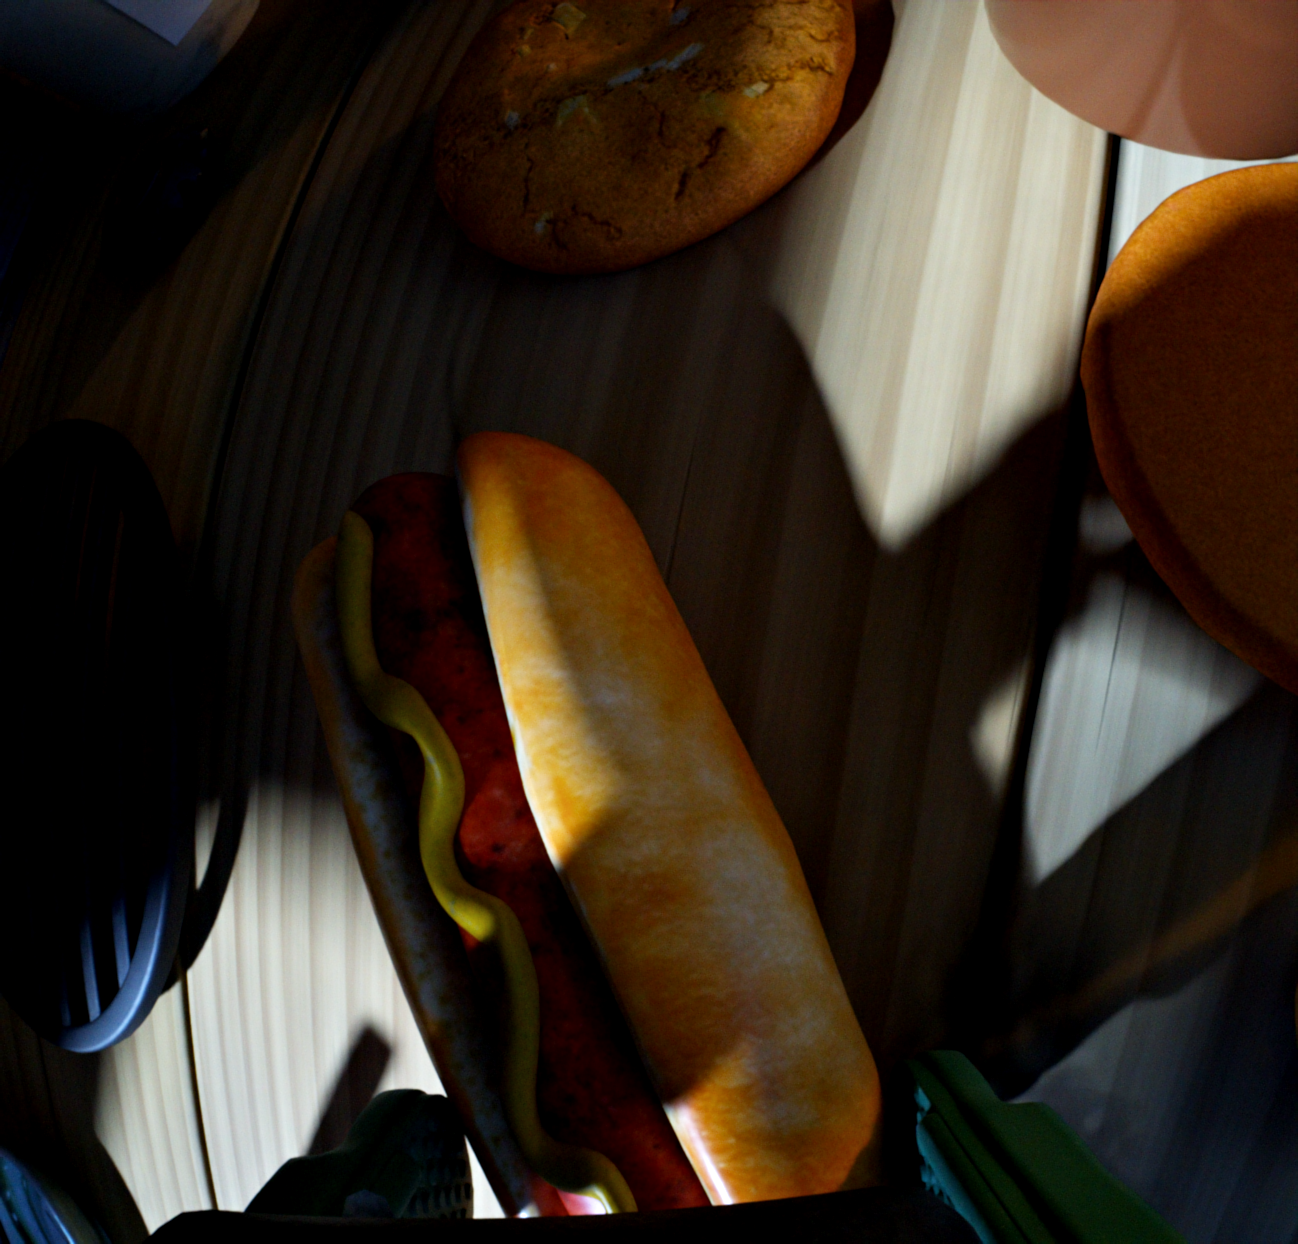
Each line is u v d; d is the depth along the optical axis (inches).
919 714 4.98
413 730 3.39
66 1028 5.91
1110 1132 5.12
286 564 5.55
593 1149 3.60
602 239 4.39
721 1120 3.52
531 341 5.04
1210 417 3.68
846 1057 4.08
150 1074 6.60
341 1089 6.07
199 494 5.64
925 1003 5.19
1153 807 4.84
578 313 4.97
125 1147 6.92
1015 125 4.37
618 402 5.01
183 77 4.86
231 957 6.12
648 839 3.58
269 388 5.42
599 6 3.82
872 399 4.78
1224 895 4.83
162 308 5.54
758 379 4.86
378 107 4.97
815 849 5.18
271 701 5.72
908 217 4.58
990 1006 5.16
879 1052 5.28
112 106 4.51
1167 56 3.19
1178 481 3.75
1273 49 2.85
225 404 5.54
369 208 5.09
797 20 3.78
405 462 5.29
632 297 4.90
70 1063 6.96
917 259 4.61
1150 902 4.91
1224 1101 4.98
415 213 5.04
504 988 3.48
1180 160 4.24
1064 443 4.69
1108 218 4.91
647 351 4.94
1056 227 4.45
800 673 5.06
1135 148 4.29
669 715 3.86
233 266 5.36
